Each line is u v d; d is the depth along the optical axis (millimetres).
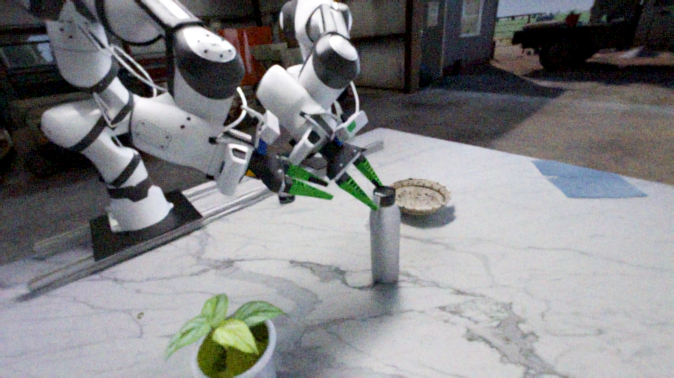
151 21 458
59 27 649
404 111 5125
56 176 3793
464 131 3870
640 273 638
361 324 590
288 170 570
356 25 7269
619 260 677
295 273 738
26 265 875
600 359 489
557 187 979
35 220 2746
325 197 548
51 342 622
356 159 629
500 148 3243
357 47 7496
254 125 5237
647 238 732
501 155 1264
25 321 680
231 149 451
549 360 495
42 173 3702
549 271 667
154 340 602
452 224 858
